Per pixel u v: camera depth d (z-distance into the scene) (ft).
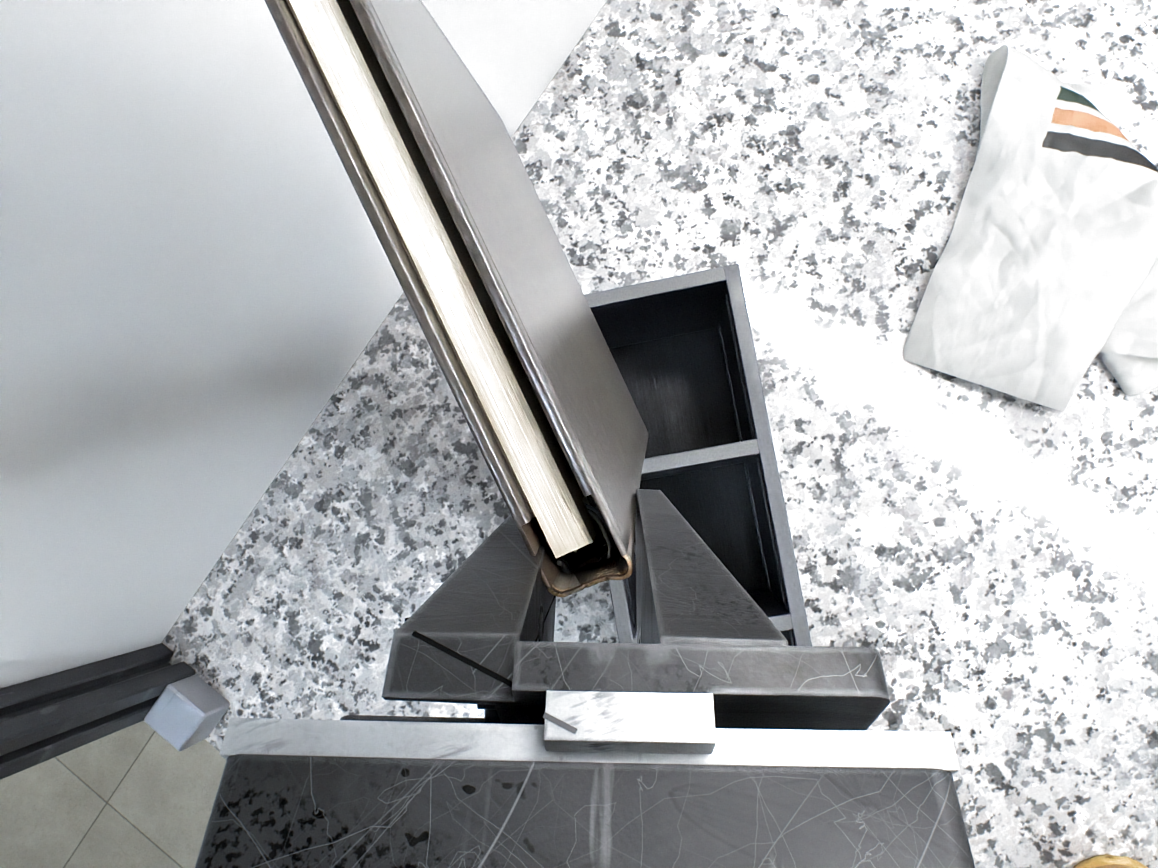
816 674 0.344
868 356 1.901
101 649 1.833
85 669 1.789
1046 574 1.815
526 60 1.879
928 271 1.897
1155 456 1.803
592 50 2.044
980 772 1.802
